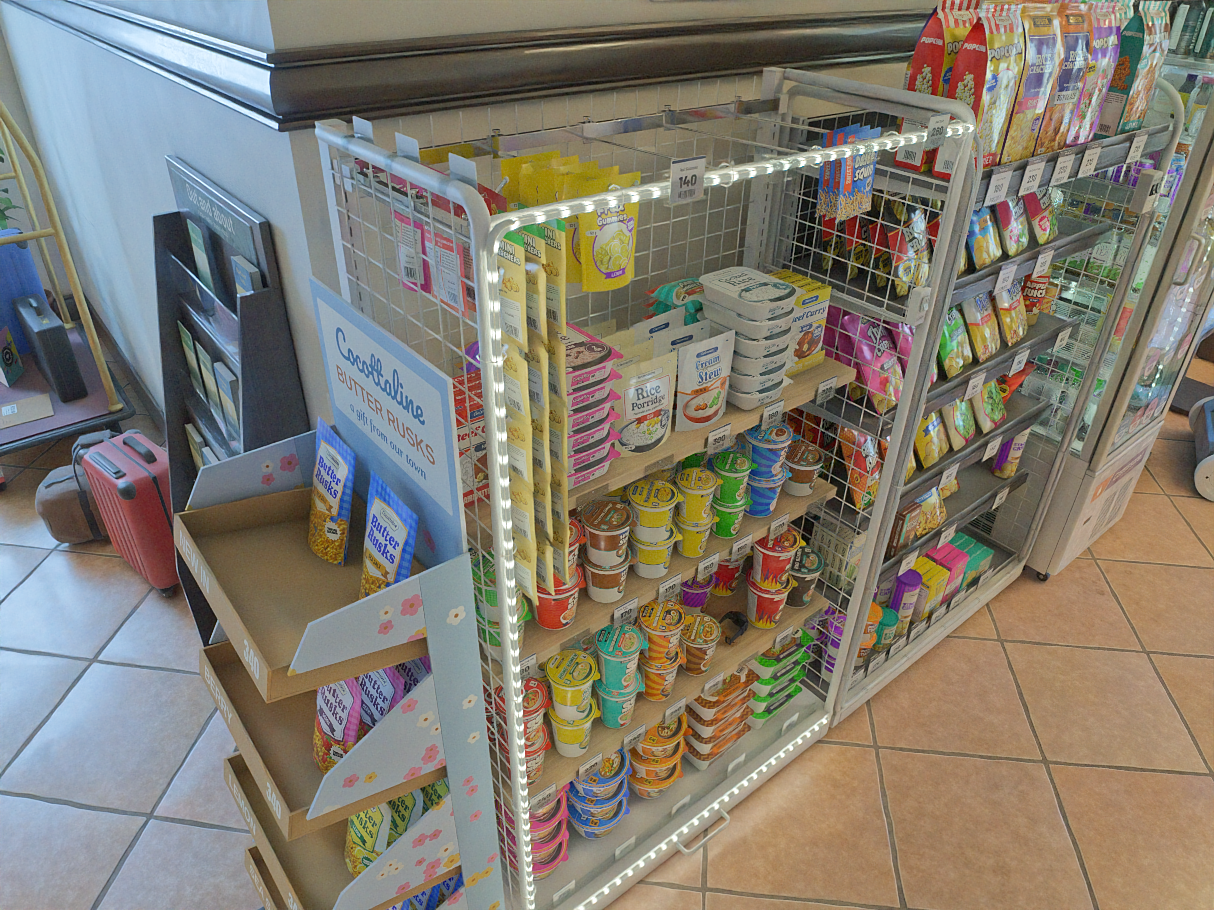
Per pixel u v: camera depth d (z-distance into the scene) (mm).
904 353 1894
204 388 2023
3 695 2275
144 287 2691
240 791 1418
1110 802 2070
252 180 1417
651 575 1588
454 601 1095
